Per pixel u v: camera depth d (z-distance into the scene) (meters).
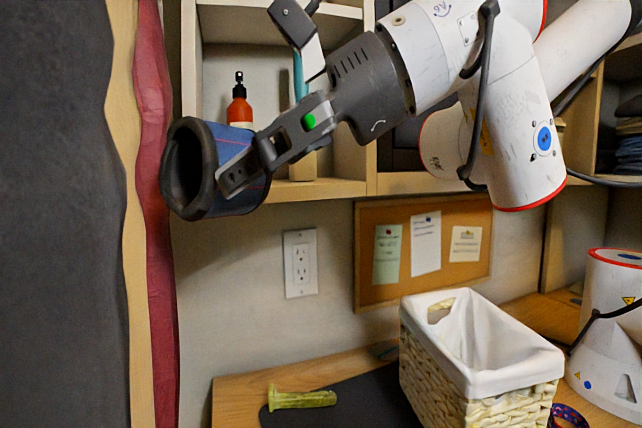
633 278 0.423
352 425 0.466
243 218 0.574
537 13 0.223
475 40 0.226
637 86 0.895
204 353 0.576
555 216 0.863
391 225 0.675
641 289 0.413
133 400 0.260
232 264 0.576
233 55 0.530
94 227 0.159
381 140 0.487
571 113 0.746
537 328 0.702
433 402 0.416
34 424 0.150
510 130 0.244
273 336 0.622
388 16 0.243
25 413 0.148
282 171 0.589
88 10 0.154
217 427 0.462
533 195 0.253
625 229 0.943
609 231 0.987
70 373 0.156
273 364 0.629
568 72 0.355
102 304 0.165
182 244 0.540
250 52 0.540
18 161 0.138
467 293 0.546
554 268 0.893
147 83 0.307
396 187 0.501
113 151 0.178
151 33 0.305
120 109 0.237
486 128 0.258
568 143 0.761
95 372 0.163
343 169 0.570
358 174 0.508
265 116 0.565
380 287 0.685
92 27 0.156
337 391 0.545
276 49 0.555
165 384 0.353
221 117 0.537
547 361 0.337
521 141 0.243
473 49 0.229
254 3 0.394
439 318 0.772
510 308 0.817
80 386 0.159
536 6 0.220
